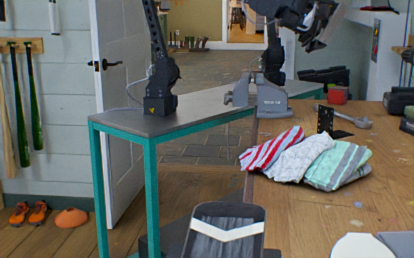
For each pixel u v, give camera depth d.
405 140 1.261
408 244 0.722
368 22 2.254
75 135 2.743
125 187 2.824
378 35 2.125
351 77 3.138
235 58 9.538
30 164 2.758
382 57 2.117
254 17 13.060
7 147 2.707
